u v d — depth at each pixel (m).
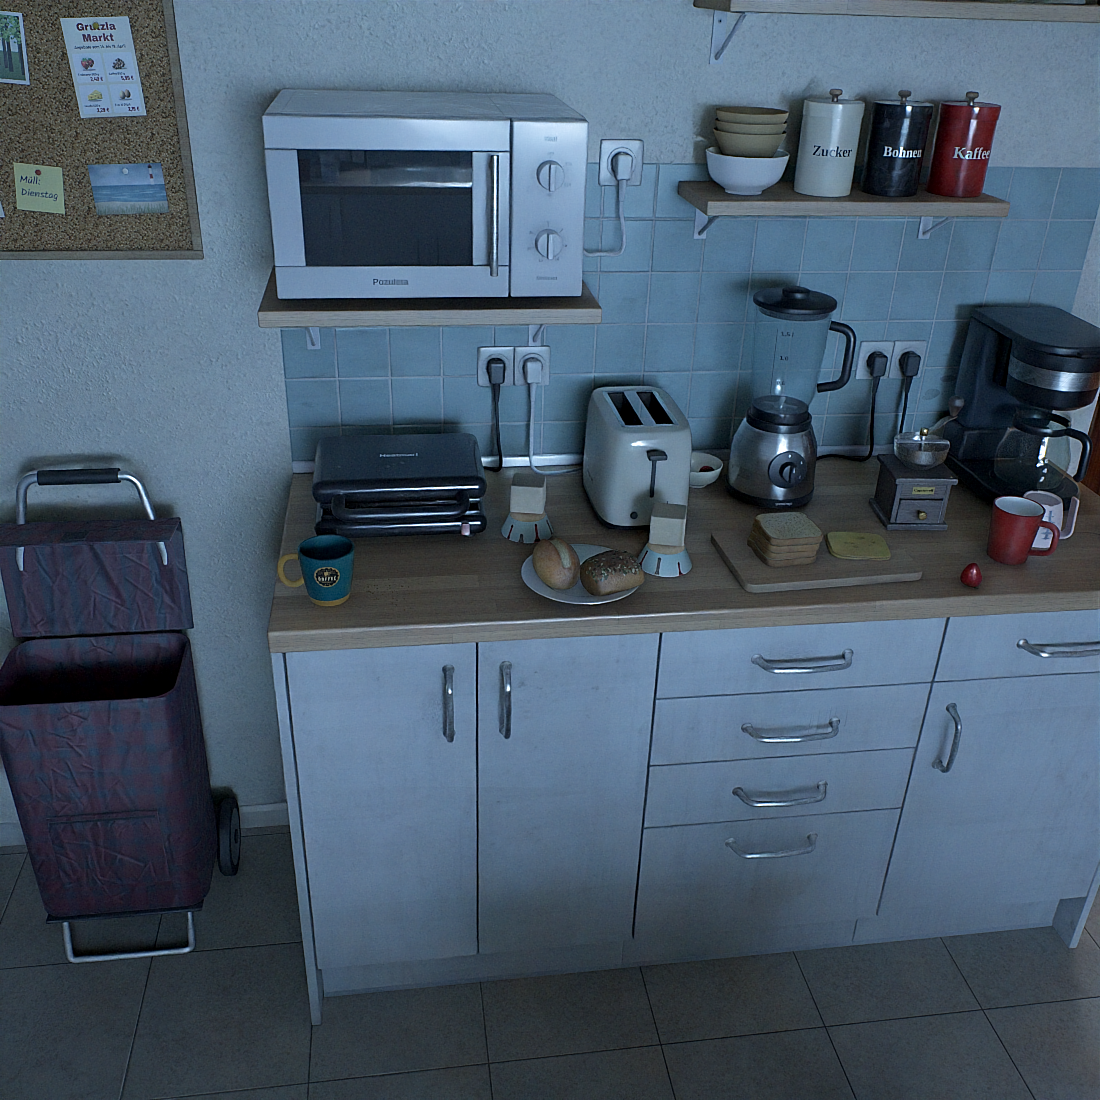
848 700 1.874
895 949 2.274
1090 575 1.857
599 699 1.794
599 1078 1.987
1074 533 1.999
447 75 1.838
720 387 2.187
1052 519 1.922
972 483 2.140
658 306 2.087
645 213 1.998
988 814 2.060
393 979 2.131
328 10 1.766
